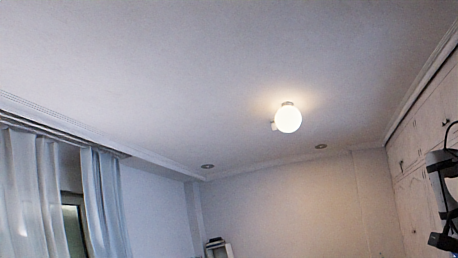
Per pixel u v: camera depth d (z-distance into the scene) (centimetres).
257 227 286.7
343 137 285.8
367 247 363.6
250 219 281.5
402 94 206.2
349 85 167.1
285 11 74.7
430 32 121.4
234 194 268.7
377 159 352.2
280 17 77.0
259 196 287.0
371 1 86.1
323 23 92.3
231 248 265.7
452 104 161.7
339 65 136.2
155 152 130.9
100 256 77.2
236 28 70.8
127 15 34.5
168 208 182.3
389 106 227.5
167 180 182.5
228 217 265.3
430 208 242.4
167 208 180.3
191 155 171.0
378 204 354.8
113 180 92.5
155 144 121.1
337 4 82.1
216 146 179.9
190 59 72.4
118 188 98.4
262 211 289.8
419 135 228.4
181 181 211.1
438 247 34.7
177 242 193.3
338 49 118.7
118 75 52.3
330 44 111.5
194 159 182.1
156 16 42.3
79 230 75.6
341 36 107.4
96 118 62.5
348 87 169.8
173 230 188.2
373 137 316.5
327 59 125.4
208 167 217.6
